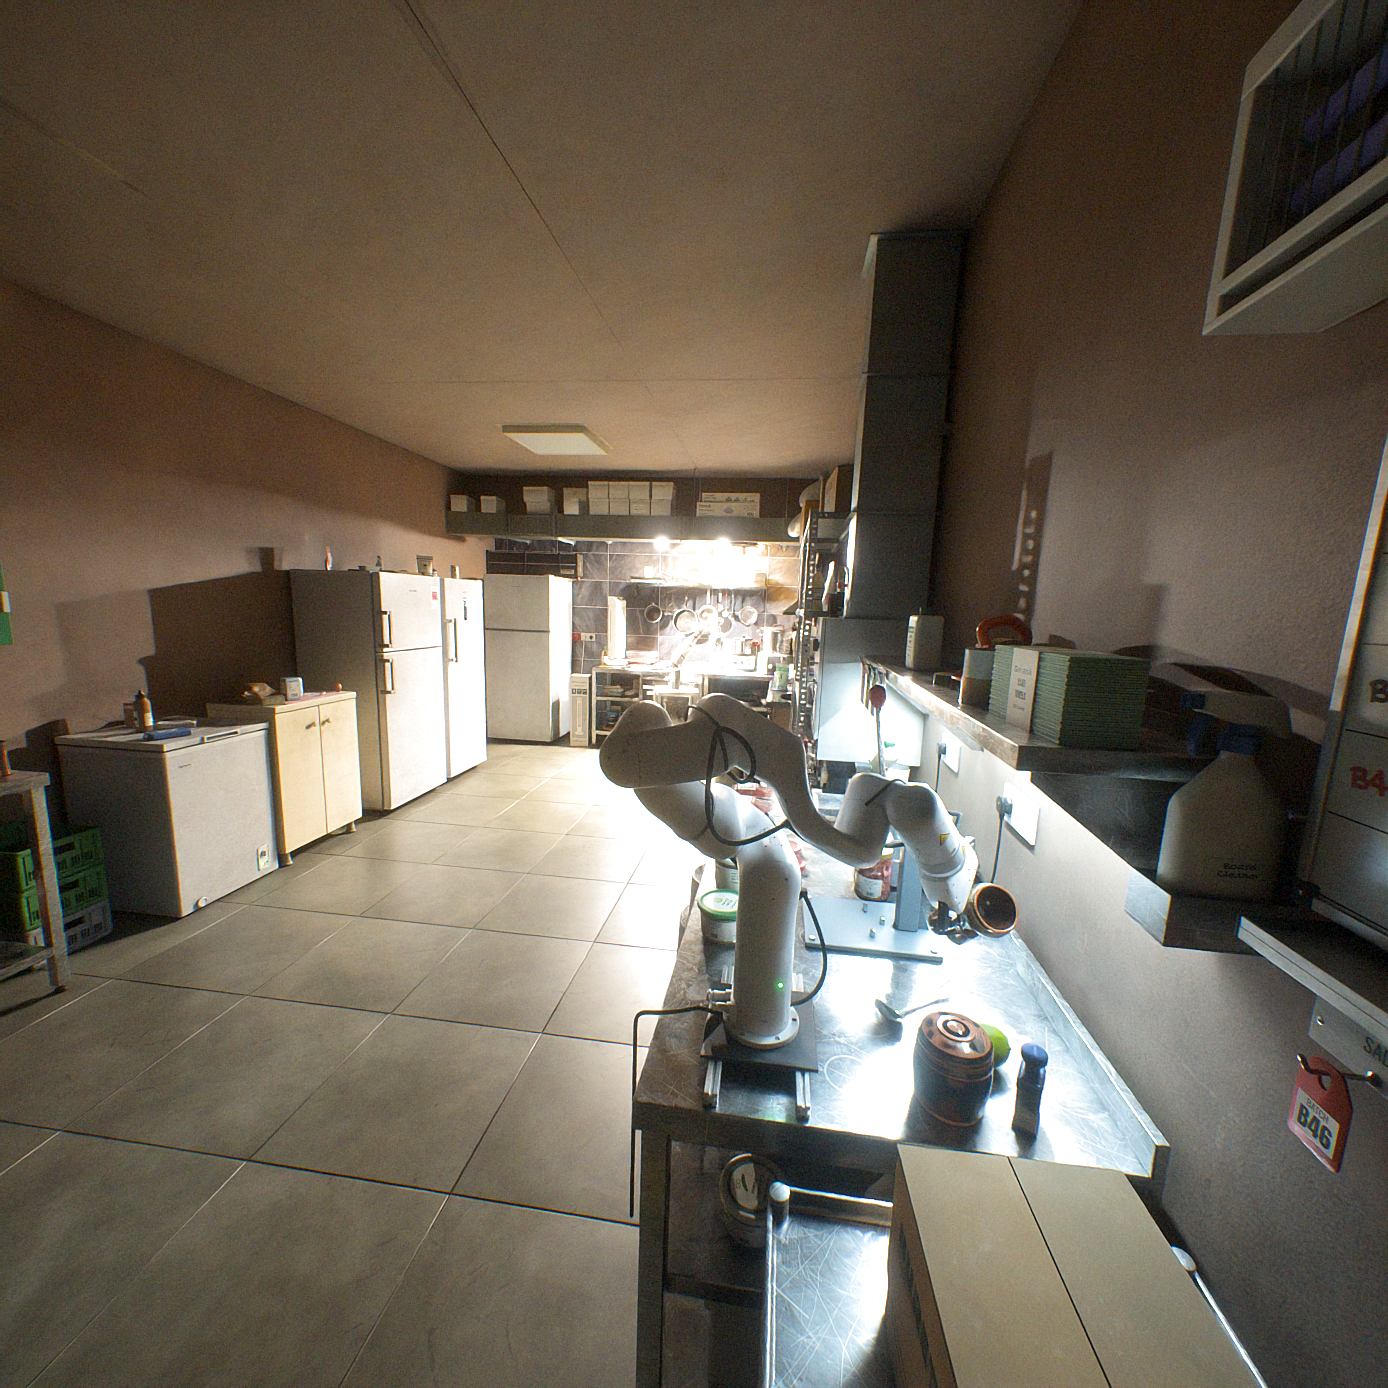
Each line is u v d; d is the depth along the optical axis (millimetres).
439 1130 1759
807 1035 948
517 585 6181
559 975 2498
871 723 2231
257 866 3210
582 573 6751
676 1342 1116
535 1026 2196
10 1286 1346
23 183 1931
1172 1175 773
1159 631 858
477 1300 1341
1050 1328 453
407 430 4609
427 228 2066
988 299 1734
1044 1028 1024
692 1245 984
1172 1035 786
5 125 1690
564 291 2447
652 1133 860
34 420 2672
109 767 2736
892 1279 594
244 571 3725
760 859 889
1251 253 603
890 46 1344
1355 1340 535
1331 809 562
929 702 1153
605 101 1517
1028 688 810
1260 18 739
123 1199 1538
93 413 2891
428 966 2528
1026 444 1386
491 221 2014
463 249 2181
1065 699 720
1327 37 534
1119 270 1026
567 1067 2009
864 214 1908
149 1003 2253
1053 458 1239
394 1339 1268
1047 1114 848
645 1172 871
